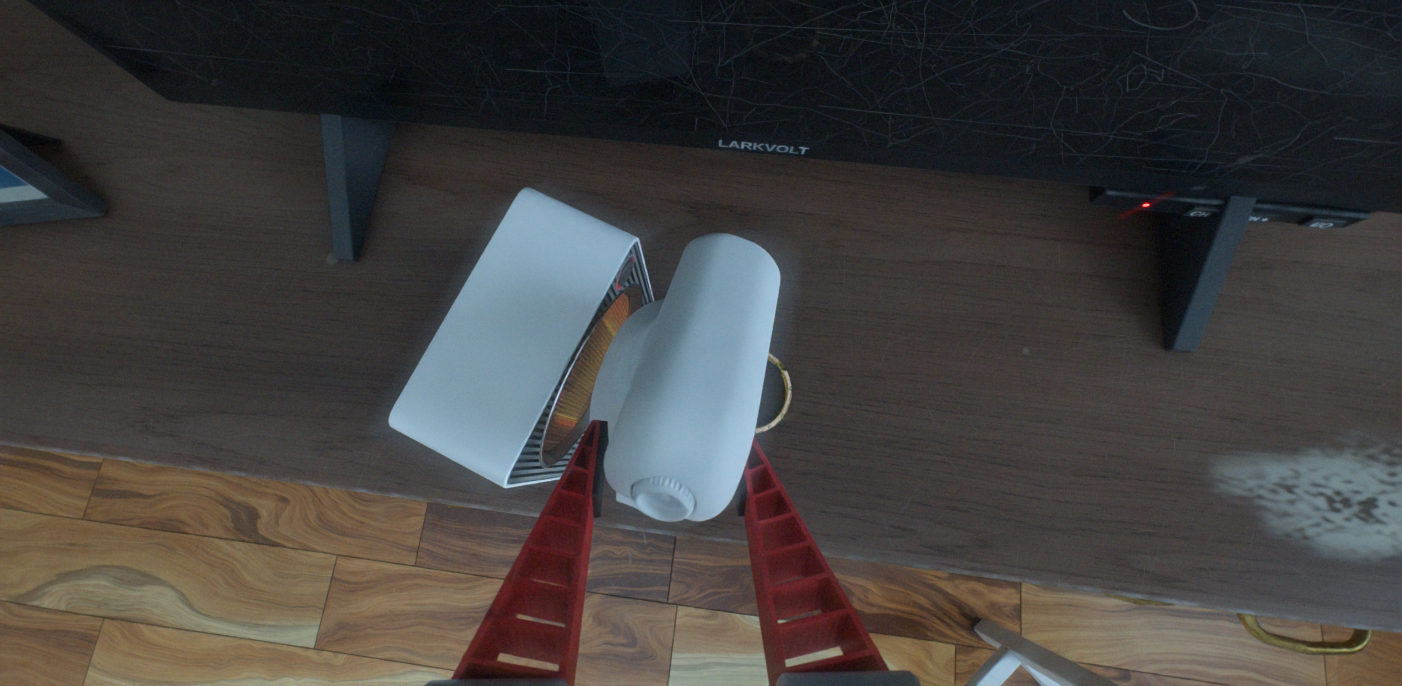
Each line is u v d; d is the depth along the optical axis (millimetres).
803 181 495
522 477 326
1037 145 377
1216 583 411
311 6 337
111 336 487
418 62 374
